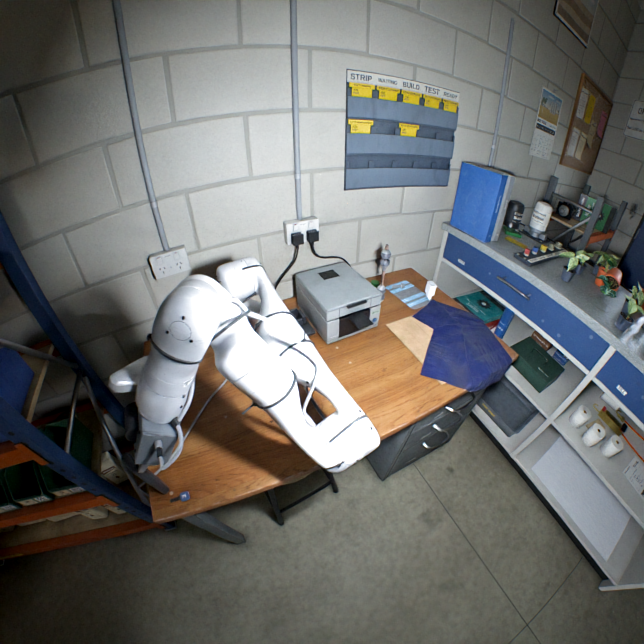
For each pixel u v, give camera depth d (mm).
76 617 607
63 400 870
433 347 885
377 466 1211
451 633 682
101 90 413
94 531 827
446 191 1105
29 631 501
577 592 679
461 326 940
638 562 589
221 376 801
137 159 573
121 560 851
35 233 524
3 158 369
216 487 557
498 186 869
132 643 594
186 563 903
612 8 631
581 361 762
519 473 1185
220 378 796
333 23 521
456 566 898
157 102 503
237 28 455
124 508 749
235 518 1089
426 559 940
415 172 962
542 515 998
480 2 550
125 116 486
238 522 1076
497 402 1408
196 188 707
